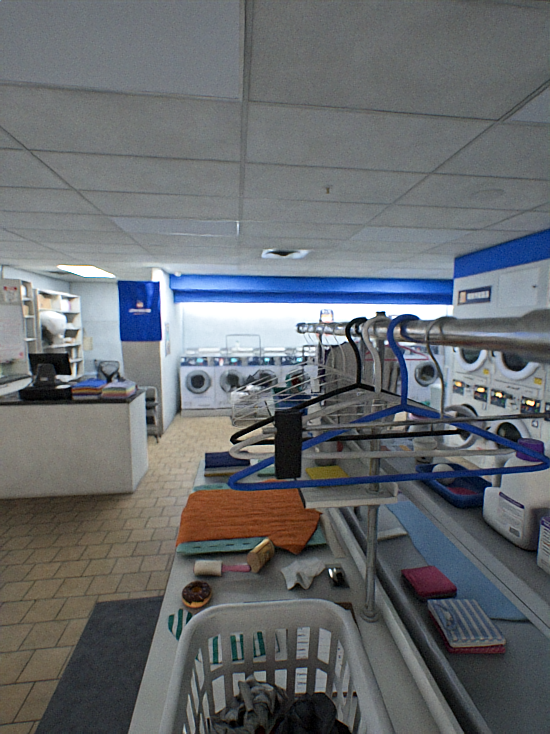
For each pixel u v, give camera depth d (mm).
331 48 1294
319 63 1368
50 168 2294
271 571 1421
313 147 2012
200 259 5429
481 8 1129
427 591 1273
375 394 490
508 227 3617
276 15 1157
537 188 2595
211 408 7429
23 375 5696
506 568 729
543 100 1577
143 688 961
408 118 1728
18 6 1121
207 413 7410
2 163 2225
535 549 843
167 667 1020
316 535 1626
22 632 2192
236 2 1105
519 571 776
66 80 1459
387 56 1331
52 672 1941
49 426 3838
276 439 316
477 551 817
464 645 1068
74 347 7698
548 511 833
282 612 885
